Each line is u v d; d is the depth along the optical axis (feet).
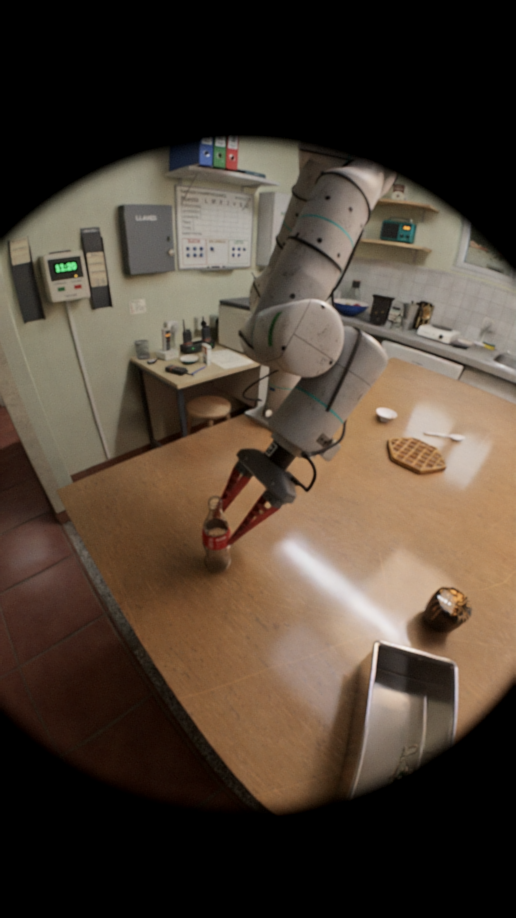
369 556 1.985
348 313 7.064
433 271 6.384
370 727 1.217
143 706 3.346
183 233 5.137
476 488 2.585
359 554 1.996
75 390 5.391
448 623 1.440
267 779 1.063
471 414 3.809
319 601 1.726
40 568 4.737
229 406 6.314
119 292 5.018
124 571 1.826
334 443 1.518
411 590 1.787
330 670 1.429
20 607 4.175
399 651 1.268
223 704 1.298
